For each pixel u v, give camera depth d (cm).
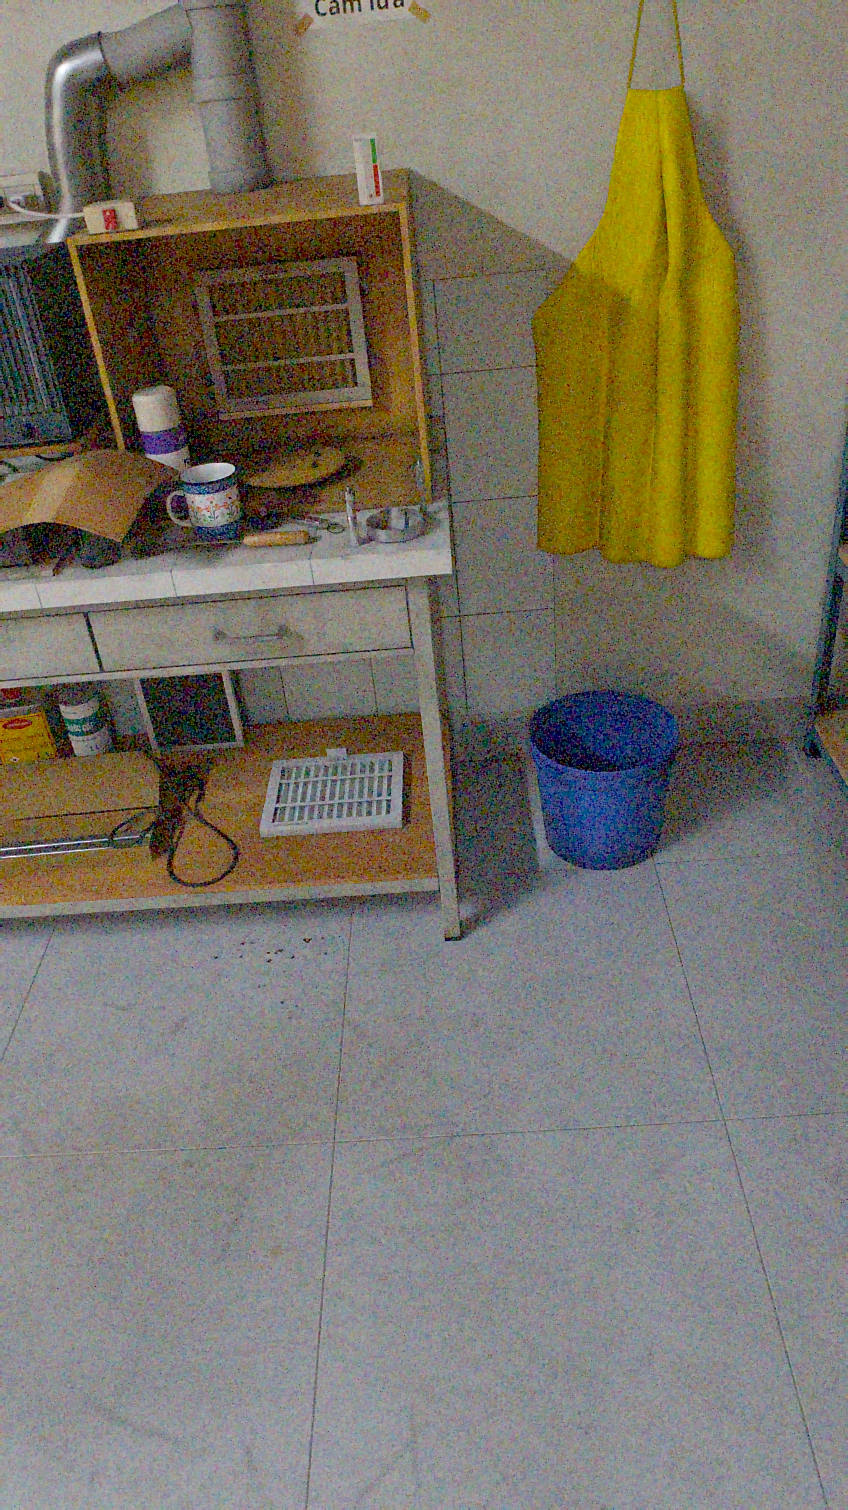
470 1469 123.5
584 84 167.5
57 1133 168.7
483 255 182.3
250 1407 131.6
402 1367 134.0
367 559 148.4
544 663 228.7
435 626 215.5
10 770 209.3
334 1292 143.1
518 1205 151.3
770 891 199.4
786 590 218.8
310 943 199.4
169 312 176.1
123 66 157.4
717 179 175.2
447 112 169.8
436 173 175.0
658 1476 121.0
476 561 215.1
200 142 172.3
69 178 166.1
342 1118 166.3
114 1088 175.2
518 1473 122.7
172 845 198.9
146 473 149.8
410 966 192.1
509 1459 124.0
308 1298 142.7
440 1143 161.0
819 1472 119.7
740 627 223.8
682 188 168.2
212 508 152.0
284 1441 127.9
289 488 169.5
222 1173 160.0
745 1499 118.1
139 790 205.7
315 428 187.4
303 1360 135.9
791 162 173.6
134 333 165.2
